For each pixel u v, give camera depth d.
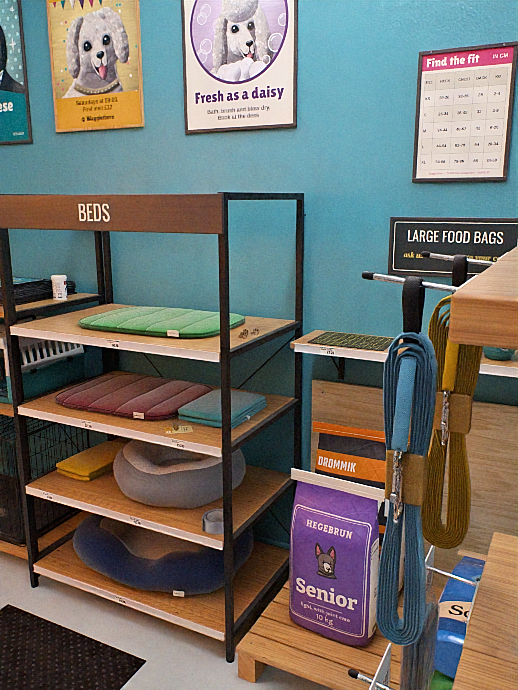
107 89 2.824
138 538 2.806
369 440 2.409
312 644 2.226
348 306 2.514
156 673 2.266
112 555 2.587
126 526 2.879
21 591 2.743
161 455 2.715
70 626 2.517
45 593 2.728
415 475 0.486
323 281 2.541
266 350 2.732
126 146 2.850
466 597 2.017
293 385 2.706
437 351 0.660
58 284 2.854
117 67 2.775
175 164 2.750
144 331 2.294
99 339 2.283
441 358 0.657
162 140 2.755
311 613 2.262
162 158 2.775
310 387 2.670
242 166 2.602
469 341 0.331
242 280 2.715
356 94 2.325
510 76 2.073
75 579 2.630
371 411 2.522
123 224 2.107
